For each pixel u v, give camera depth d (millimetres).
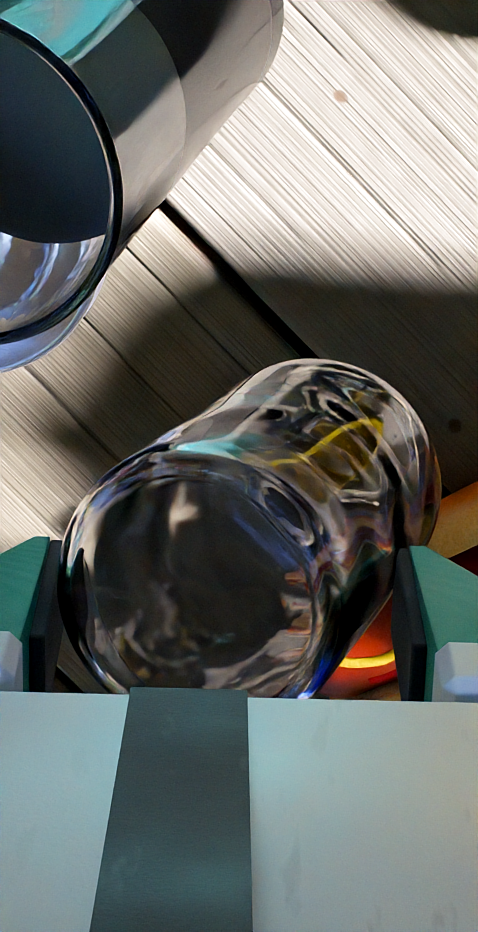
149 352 545
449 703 232
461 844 204
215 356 541
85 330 547
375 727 226
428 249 513
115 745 221
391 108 500
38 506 574
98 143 425
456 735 225
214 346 539
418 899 194
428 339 523
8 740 221
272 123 510
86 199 431
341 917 191
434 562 291
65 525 574
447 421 532
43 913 190
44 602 278
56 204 433
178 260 532
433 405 531
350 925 190
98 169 428
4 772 215
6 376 559
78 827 205
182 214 526
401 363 528
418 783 215
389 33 493
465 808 210
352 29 494
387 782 215
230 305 533
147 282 536
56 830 204
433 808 210
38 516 575
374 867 199
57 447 564
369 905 193
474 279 513
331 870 199
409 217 511
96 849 201
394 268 518
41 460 567
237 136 513
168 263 533
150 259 533
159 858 182
